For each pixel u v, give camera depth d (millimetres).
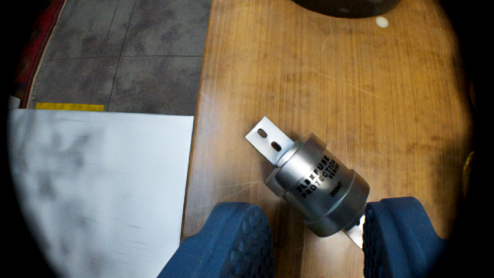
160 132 198
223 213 51
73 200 194
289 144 84
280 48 111
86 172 198
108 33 1226
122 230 184
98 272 178
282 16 115
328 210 69
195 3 1198
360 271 87
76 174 199
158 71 1133
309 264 90
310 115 103
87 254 182
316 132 101
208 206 99
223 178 101
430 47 103
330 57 108
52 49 1266
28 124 218
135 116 204
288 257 92
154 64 1145
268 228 64
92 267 179
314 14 113
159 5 1225
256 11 117
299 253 91
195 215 99
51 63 1242
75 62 1214
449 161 91
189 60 1127
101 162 198
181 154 192
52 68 1232
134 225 183
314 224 72
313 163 70
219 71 112
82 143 204
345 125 100
